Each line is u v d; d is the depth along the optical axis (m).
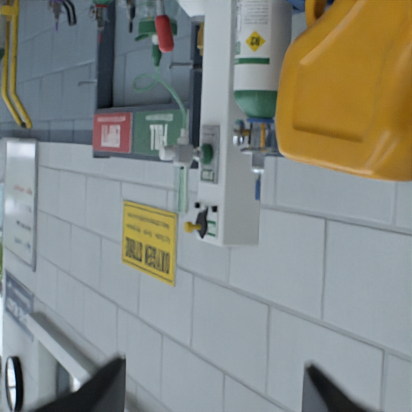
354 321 1.599
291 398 1.819
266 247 1.930
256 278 1.975
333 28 0.978
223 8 1.519
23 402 4.493
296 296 1.802
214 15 1.555
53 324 3.841
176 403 2.436
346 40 0.967
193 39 2.181
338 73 0.979
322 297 1.711
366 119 0.943
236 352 2.072
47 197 3.958
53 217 3.844
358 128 0.953
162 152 1.515
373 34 0.932
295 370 1.804
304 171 1.777
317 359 1.721
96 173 3.211
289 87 1.044
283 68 1.061
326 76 0.995
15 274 4.681
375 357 1.532
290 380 1.824
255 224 1.548
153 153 2.433
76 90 3.488
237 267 2.070
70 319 3.557
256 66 1.155
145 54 2.701
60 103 3.738
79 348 3.422
